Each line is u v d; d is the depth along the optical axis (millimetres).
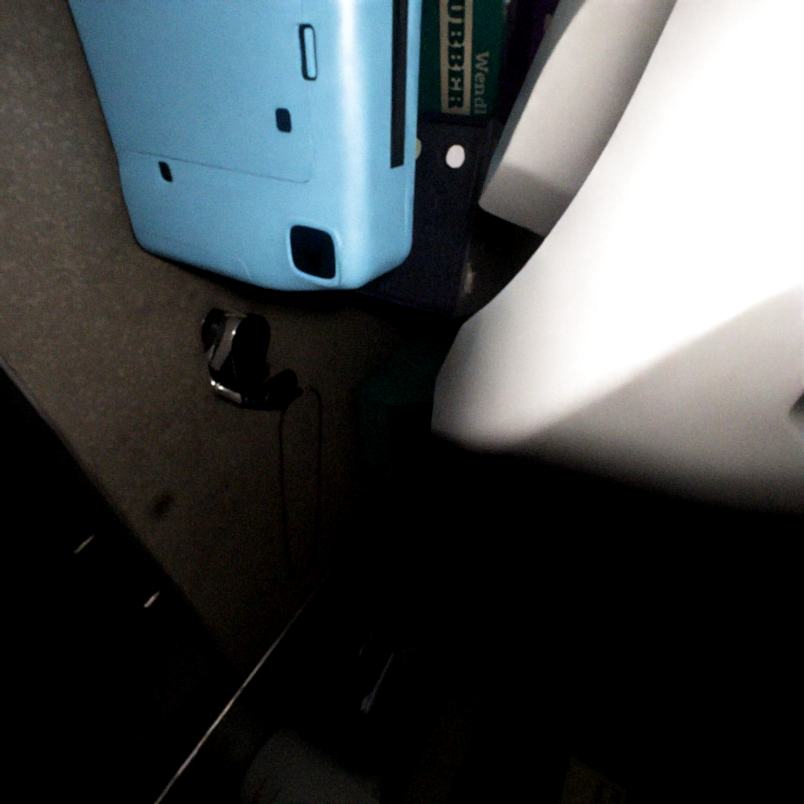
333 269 165
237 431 321
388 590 680
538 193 111
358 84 133
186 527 308
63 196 190
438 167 220
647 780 900
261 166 160
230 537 351
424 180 224
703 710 961
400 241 178
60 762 436
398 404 424
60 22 173
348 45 128
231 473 329
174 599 352
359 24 126
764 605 711
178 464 285
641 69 80
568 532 843
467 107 354
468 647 1080
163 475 278
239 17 138
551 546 893
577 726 963
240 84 148
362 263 163
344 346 401
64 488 476
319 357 375
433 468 500
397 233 174
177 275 244
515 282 68
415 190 228
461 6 315
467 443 76
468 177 214
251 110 151
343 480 479
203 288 260
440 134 215
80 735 450
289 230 167
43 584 561
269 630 447
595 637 1006
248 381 279
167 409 265
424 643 1089
